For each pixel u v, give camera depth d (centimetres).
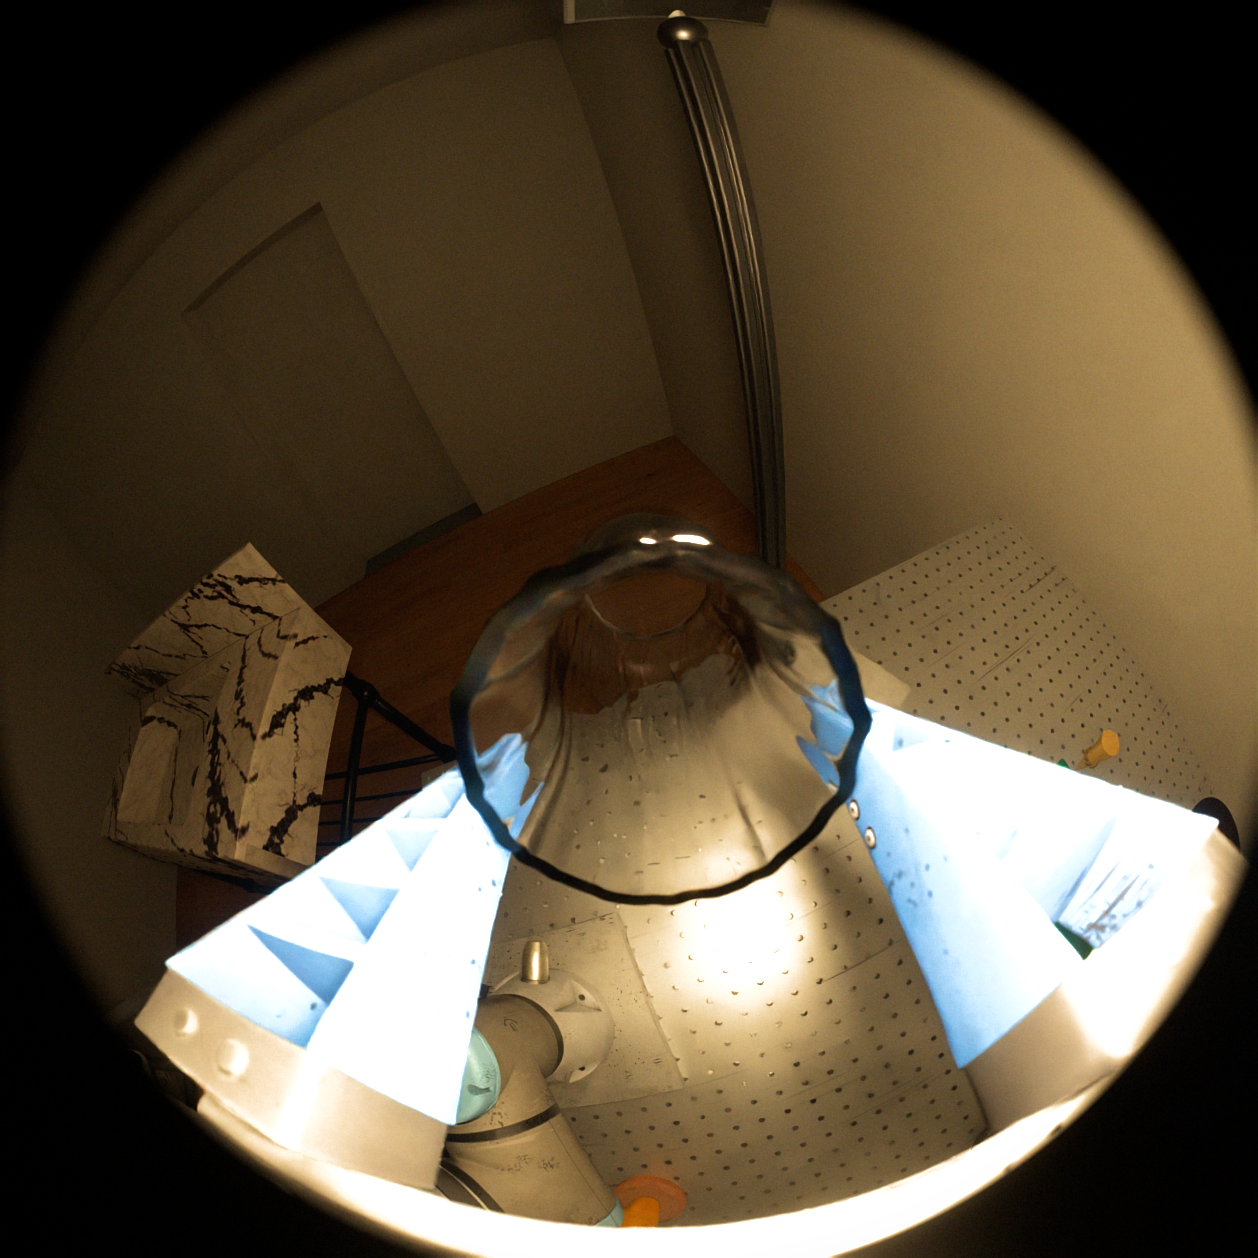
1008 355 43.1
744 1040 27.5
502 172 117.1
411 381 179.8
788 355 105.5
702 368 165.8
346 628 222.3
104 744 121.4
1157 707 28.7
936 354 58.2
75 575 118.2
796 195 61.0
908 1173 10.9
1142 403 23.5
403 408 202.9
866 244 55.7
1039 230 22.9
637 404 231.1
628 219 141.2
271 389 159.9
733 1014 29.5
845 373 87.4
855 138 36.7
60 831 64.6
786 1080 23.5
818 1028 26.3
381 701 101.1
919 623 49.2
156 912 108.1
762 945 33.3
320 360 163.2
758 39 26.9
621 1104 24.9
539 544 217.0
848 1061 23.1
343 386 179.3
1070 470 41.8
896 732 7.0
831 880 35.3
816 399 104.9
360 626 219.1
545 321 181.4
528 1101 15.7
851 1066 22.6
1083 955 18.6
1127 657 34.6
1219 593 18.9
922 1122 15.1
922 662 46.0
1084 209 13.8
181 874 139.4
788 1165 16.4
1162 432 22.1
